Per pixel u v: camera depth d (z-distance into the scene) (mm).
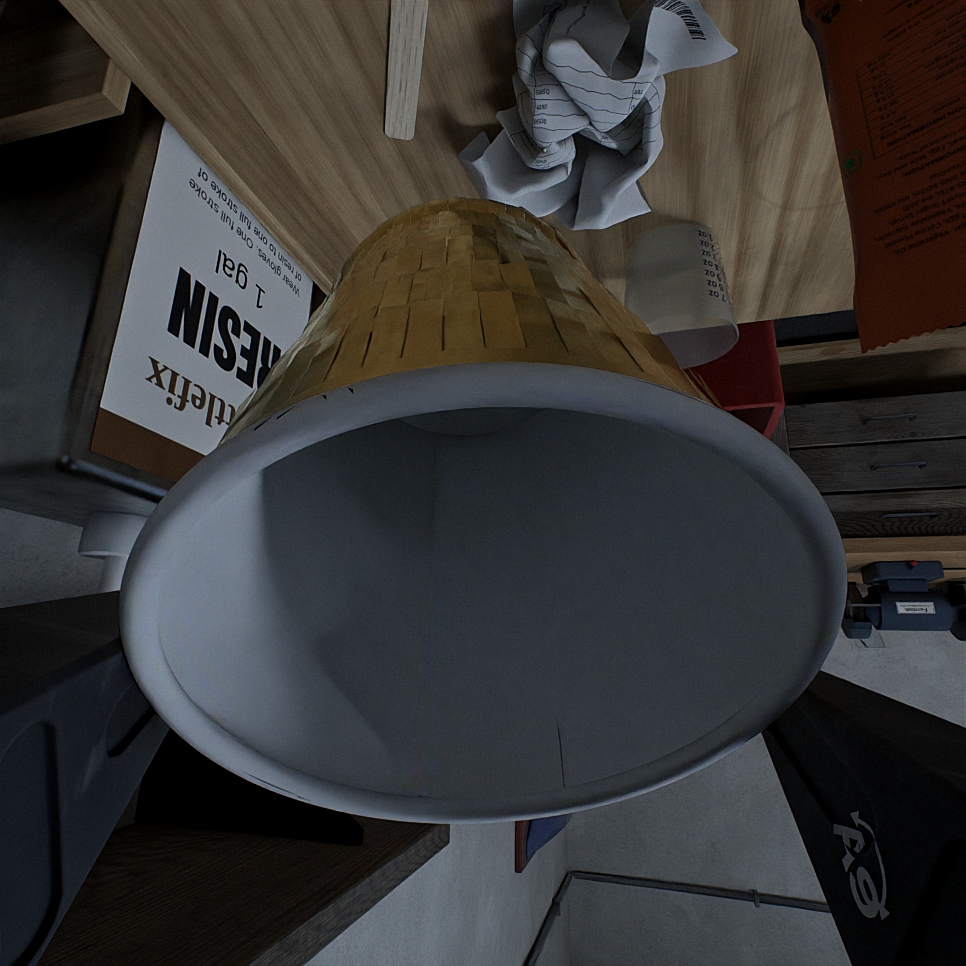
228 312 361
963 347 1915
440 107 358
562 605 113
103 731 61
